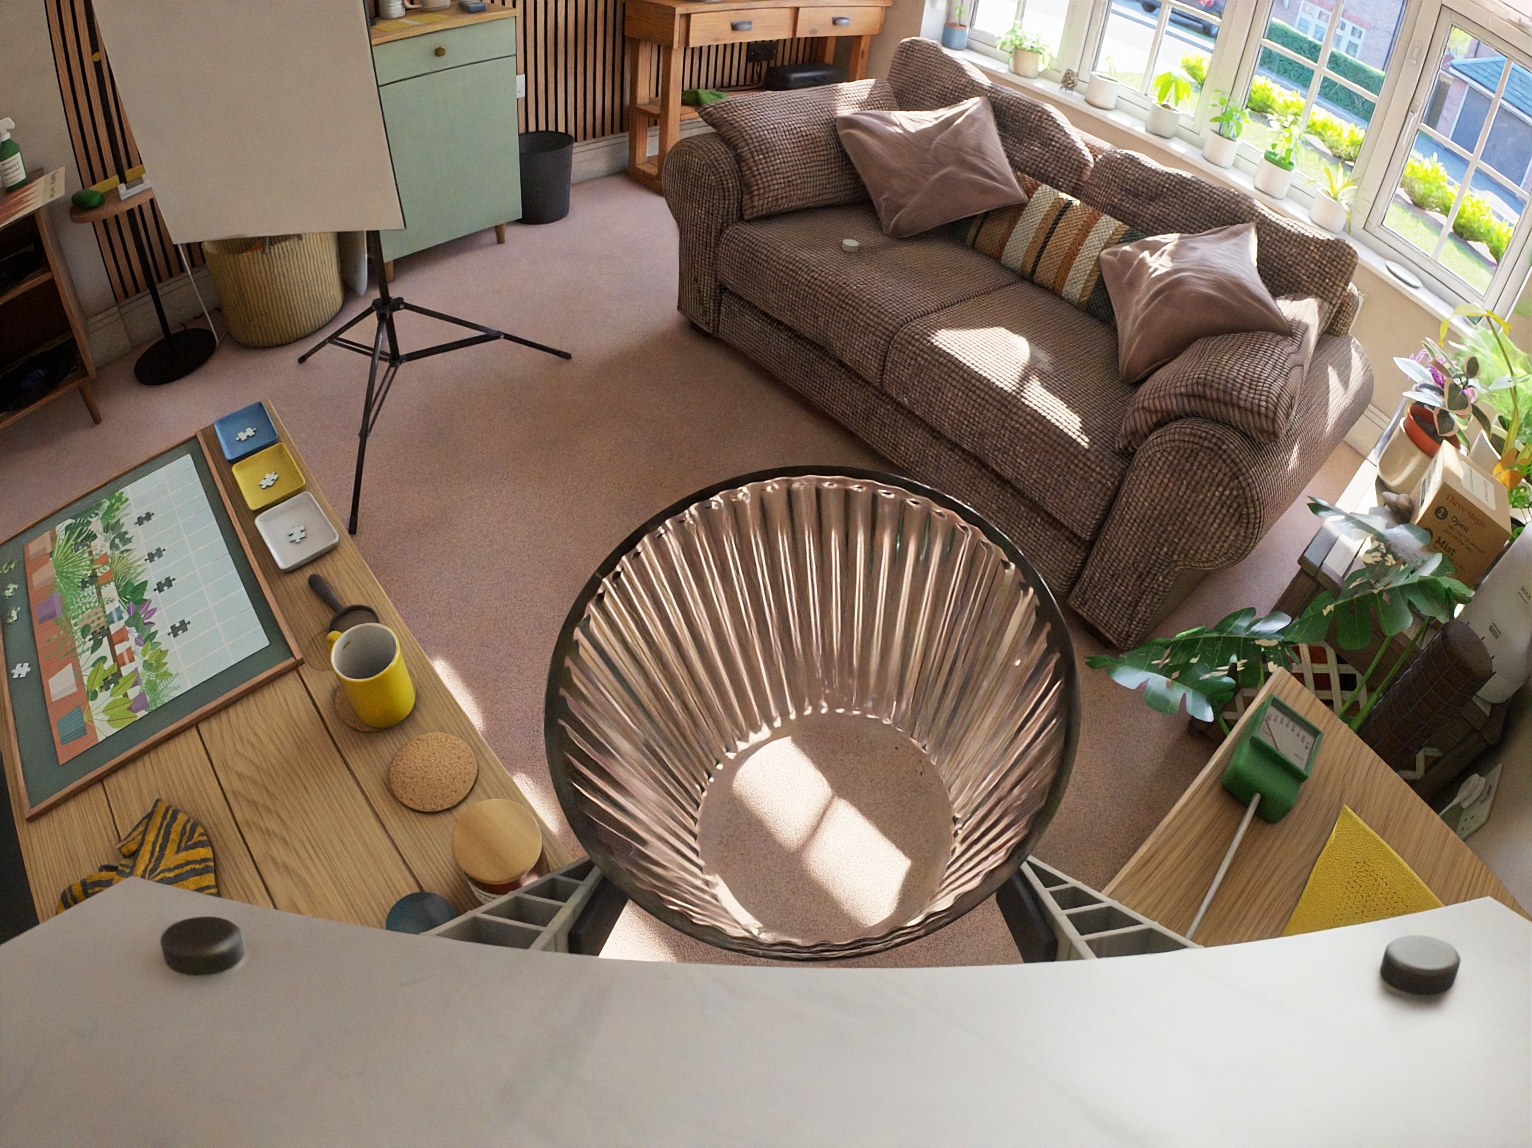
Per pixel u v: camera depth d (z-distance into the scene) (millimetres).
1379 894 437
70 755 837
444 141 2170
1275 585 1856
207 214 1207
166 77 957
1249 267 1403
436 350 1938
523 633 1598
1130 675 1065
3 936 816
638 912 1269
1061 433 1517
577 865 131
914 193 1903
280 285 2032
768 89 2989
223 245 2105
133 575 1029
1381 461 1336
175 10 857
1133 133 2422
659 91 2907
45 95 1468
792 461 1974
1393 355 2082
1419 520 1042
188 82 974
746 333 2108
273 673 948
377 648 927
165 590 1018
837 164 1953
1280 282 1524
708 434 2015
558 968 51
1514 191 1564
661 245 2651
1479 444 1220
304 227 1250
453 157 2227
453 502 1811
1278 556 1927
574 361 2180
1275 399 1212
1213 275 1386
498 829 761
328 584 1059
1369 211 2028
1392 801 487
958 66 1949
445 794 879
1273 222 1508
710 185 1915
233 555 1071
